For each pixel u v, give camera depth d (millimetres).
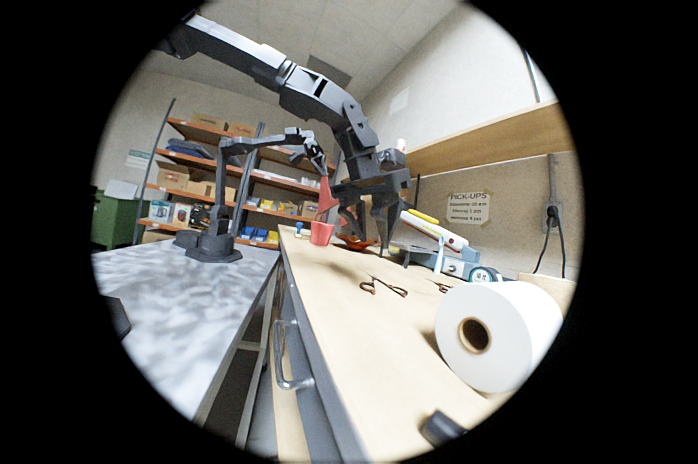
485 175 569
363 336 137
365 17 957
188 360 134
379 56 1309
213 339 180
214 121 1668
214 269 399
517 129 328
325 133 2828
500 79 502
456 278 455
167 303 207
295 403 473
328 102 182
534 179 396
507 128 342
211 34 115
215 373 134
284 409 438
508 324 73
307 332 145
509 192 473
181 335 163
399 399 73
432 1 711
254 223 2376
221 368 151
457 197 680
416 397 75
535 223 381
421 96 996
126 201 1266
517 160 453
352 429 56
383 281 327
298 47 1336
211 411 435
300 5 911
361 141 200
